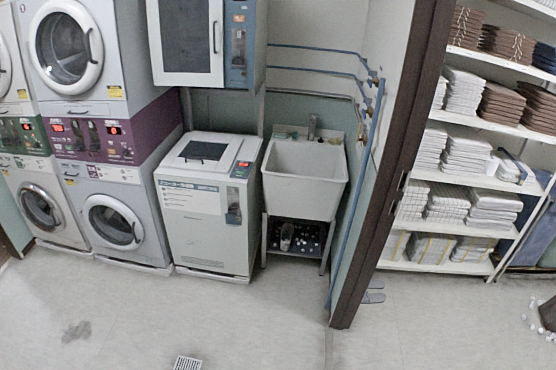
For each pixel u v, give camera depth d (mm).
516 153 1836
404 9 864
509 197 1660
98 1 1011
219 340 1651
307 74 1787
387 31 1084
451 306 1867
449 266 2011
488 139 1834
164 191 1622
